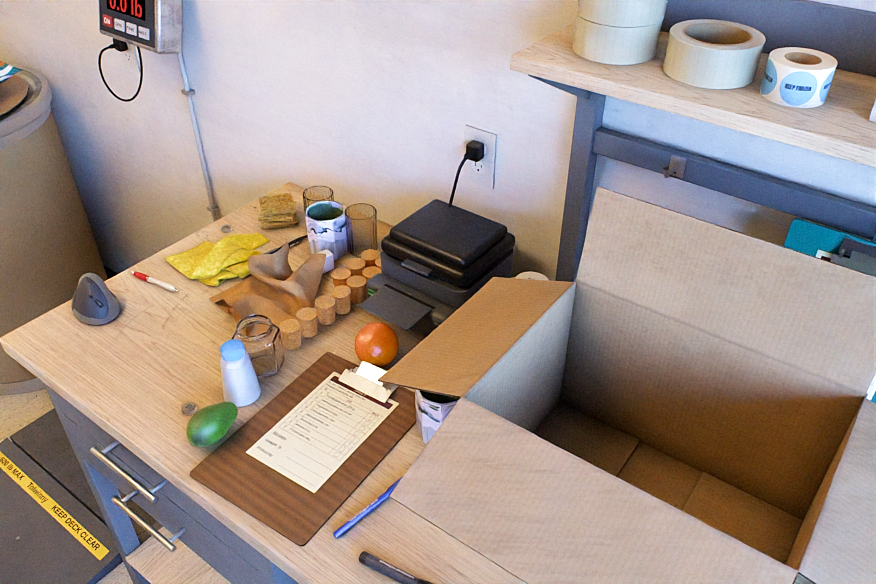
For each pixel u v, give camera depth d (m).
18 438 2.257
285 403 1.249
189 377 1.303
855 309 0.883
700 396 1.063
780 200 1.082
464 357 0.994
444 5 1.320
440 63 1.389
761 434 1.034
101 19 1.804
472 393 0.929
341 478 1.126
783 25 0.959
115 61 2.089
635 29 0.927
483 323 1.063
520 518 0.800
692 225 0.964
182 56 1.864
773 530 1.049
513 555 0.777
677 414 1.106
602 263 1.060
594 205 1.036
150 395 1.269
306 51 1.594
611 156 1.219
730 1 0.984
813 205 1.057
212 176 2.074
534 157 1.363
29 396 2.458
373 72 1.505
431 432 1.160
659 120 1.177
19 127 2.073
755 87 0.897
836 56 0.939
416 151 1.540
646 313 1.048
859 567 0.740
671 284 1.009
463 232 1.366
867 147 0.774
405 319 1.308
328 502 1.092
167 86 1.990
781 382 0.973
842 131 0.803
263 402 1.256
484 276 1.353
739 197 1.118
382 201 1.683
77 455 1.584
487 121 1.388
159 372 1.313
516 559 0.774
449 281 1.330
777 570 0.725
